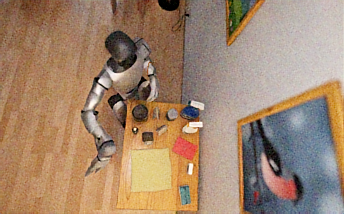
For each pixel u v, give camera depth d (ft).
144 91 4.829
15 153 5.996
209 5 4.665
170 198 3.885
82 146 6.331
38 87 6.594
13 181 5.805
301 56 1.676
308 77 1.583
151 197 3.838
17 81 6.542
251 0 2.538
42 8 7.349
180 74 7.507
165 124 4.250
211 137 3.702
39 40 7.015
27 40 6.950
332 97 1.287
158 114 4.139
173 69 7.516
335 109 1.260
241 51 2.798
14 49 6.800
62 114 6.489
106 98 6.846
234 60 3.004
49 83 6.682
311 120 1.458
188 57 6.646
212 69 4.013
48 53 6.943
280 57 1.945
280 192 1.706
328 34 1.444
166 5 8.144
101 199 6.027
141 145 4.062
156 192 3.875
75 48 7.142
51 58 6.913
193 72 5.695
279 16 2.020
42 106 6.458
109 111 6.747
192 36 6.307
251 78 2.459
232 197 2.661
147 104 4.303
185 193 3.750
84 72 6.964
